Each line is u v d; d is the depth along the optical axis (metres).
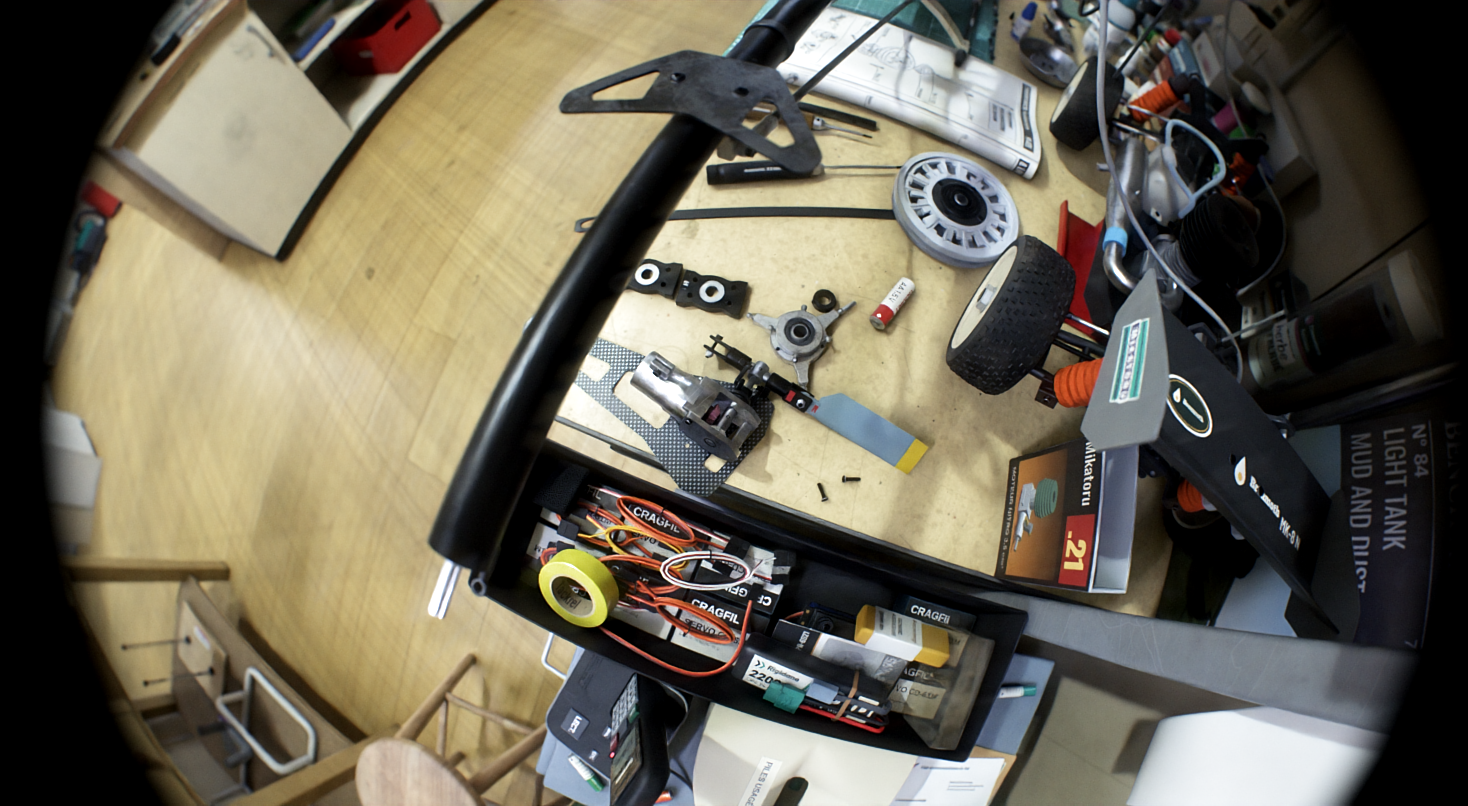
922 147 0.430
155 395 1.084
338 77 1.336
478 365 1.142
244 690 0.702
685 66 0.158
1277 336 0.290
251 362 1.129
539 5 1.523
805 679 0.306
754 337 0.378
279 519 1.019
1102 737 0.426
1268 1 0.299
